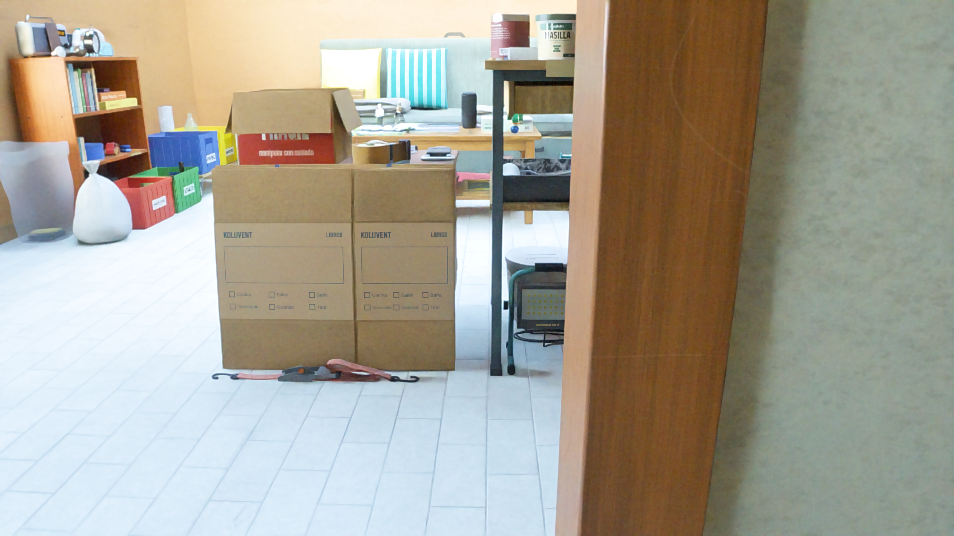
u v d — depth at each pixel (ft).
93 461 4.161
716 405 1.277
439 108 14.553
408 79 14.312
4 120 9.355
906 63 1.109
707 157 1.132
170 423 4.627
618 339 1.240
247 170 5.201
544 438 4.453
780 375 1.297
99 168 11.615
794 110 1.140
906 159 1.160
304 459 4.218
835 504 1.388
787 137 1.155
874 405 1.313
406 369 5.413
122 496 3.823
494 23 5.841
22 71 9.305
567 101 4.796
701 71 1.088
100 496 3.818
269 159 5.563
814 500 1.386
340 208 5.222
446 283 5.319
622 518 1.364
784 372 1.295
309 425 4.618
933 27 1.089
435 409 4.833
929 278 1.227
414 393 5.067
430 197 5.218
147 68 13.492
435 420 4.685
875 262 1.221
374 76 14.415
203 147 12.163
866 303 1.246
